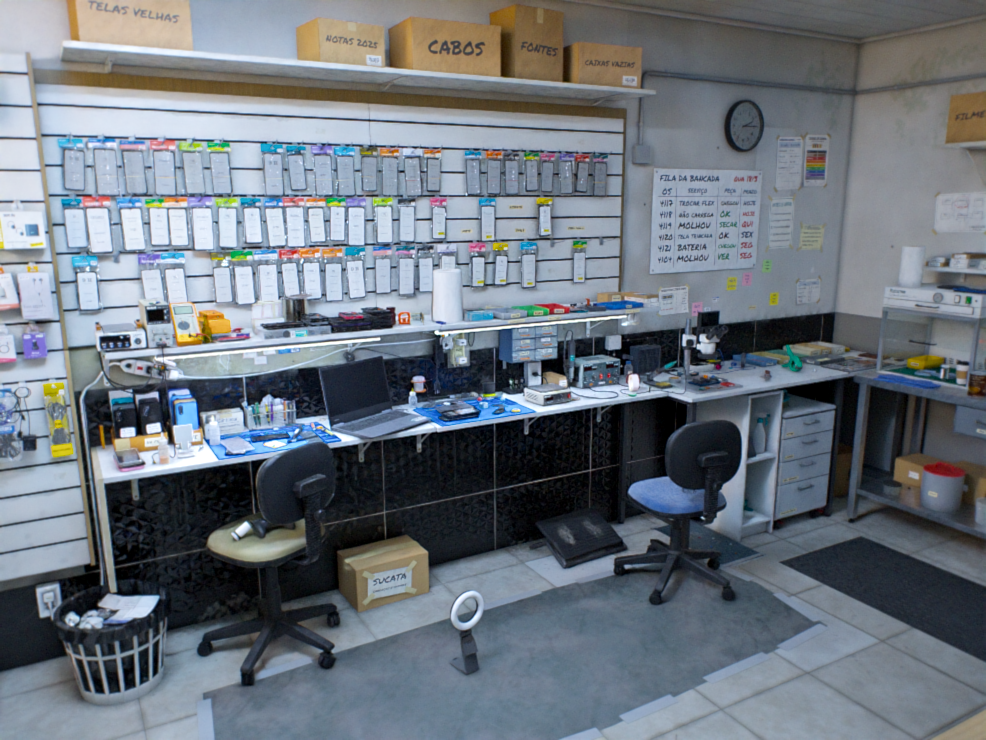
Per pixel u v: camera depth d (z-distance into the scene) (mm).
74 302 2908
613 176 3985
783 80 4452
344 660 3108
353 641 3245
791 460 4254
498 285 3778
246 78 3066
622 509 4401
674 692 2898
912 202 4523
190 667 3067
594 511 4230
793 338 4902
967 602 3535
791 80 4482
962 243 4303
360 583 3450
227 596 3426
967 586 3681
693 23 4068
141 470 2772
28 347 2775
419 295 3585
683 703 2835
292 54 3133
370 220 3421
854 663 3077
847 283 4951
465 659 3005
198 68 2922
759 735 2664
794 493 4309
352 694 2893
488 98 3585
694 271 4400
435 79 3203
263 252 3185
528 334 3768
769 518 4267
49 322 2842
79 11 2518
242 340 2920
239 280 3156
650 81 4006
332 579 3658
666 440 4534
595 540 4028
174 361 3138
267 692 2907
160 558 3254
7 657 3039
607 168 3957
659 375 4261
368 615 3449
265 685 2949
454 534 3943
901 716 2759
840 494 4834
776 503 4268
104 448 3020
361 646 3206
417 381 3610
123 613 2917
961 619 3391
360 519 3670
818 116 4644
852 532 4294
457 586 3707
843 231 4934
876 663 3076
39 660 3098
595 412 4237
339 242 3355
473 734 2673
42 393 2859
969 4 3854
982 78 4117
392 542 3706
